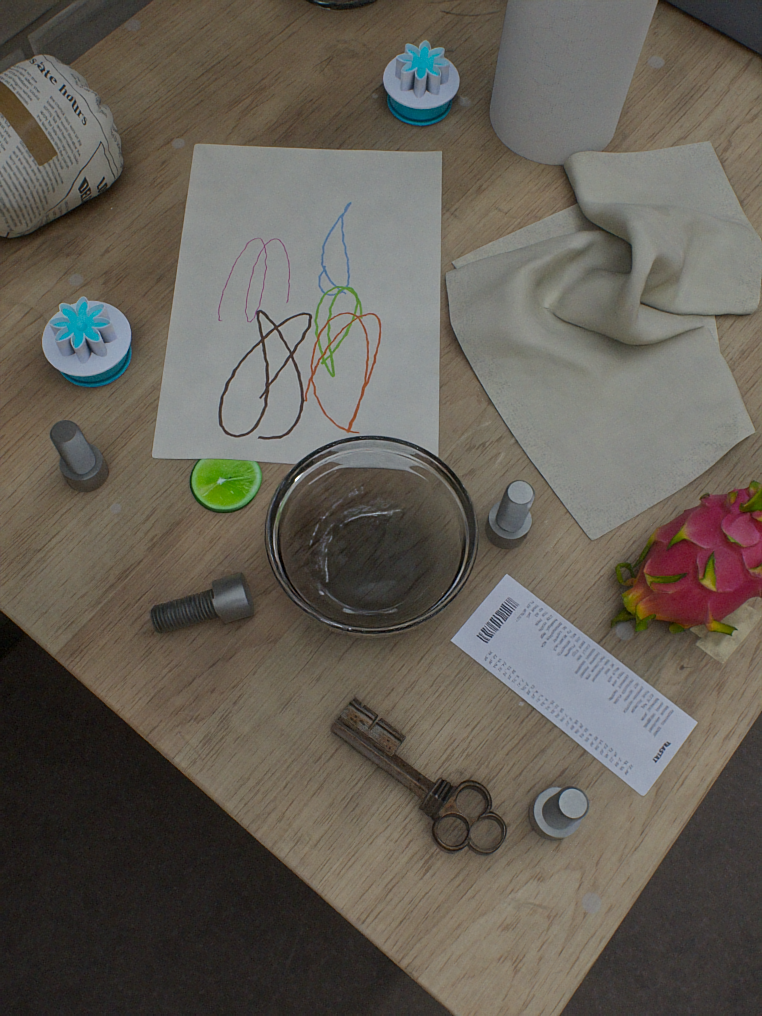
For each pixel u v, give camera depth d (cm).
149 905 142.6
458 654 67.9
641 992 139.8
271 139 85.3
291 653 67.6
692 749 65.8
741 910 144.4
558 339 75.4
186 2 91.4
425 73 83.3
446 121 86.6
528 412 75.1
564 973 60.3
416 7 91.9
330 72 88.4
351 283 79.5
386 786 64.3
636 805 64.3
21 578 69.2
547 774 64.9
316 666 67.3
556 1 71.0
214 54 88.9
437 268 80.3
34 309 77.9
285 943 141.1
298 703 66.3
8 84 74.3
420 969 60.2
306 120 86.2
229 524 71.2
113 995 137.9
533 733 65.9
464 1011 59.3
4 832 146.0
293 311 78.4
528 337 74.4
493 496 72.6
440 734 65.7
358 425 74.5
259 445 73.6
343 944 141.2
